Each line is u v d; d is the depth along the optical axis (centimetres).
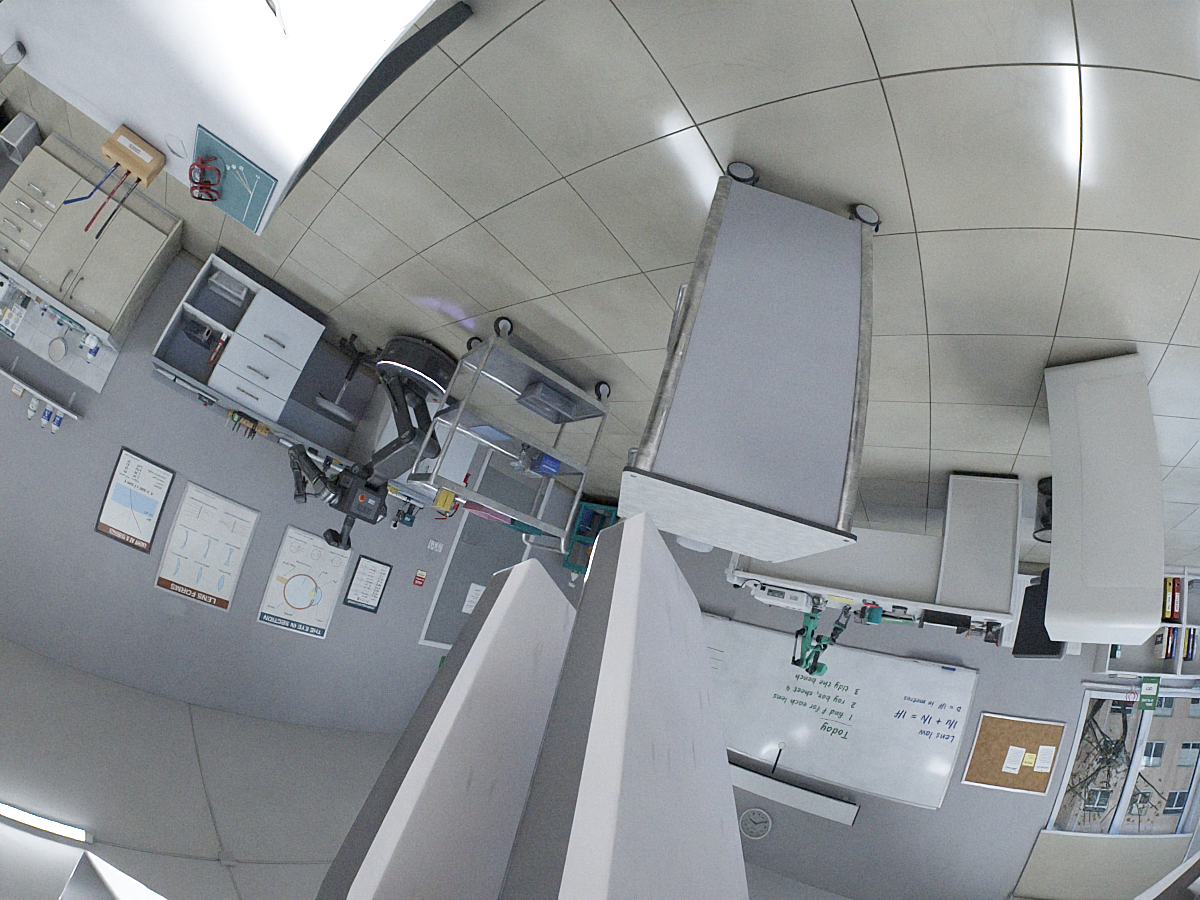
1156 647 169.0
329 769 267.7
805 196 103.8
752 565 264.5
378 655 373.9
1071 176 58.1
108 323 164.5
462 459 367.2
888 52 59.1
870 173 88.8
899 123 73.0
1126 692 185.3
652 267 153.1
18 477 145.8
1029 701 237.1
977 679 271.9
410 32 82.2
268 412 248.4
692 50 76.0
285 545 310.6
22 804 53.7
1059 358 107.0
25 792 60.5
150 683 216.8
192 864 108.7
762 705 372.4
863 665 336.4
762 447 78.9
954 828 226.5
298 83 29.4
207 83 28.2
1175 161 33.8
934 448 193.5
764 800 330.3
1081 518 88.5
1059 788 190.8
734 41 70.8
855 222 95.6
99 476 197.6
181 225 193.2
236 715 266.7
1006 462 175.9
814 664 226.1
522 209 142.9
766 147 94.4
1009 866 179.2
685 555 488.6
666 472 77.8
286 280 241.1
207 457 262.0
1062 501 95.4
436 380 269.5
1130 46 23.4
